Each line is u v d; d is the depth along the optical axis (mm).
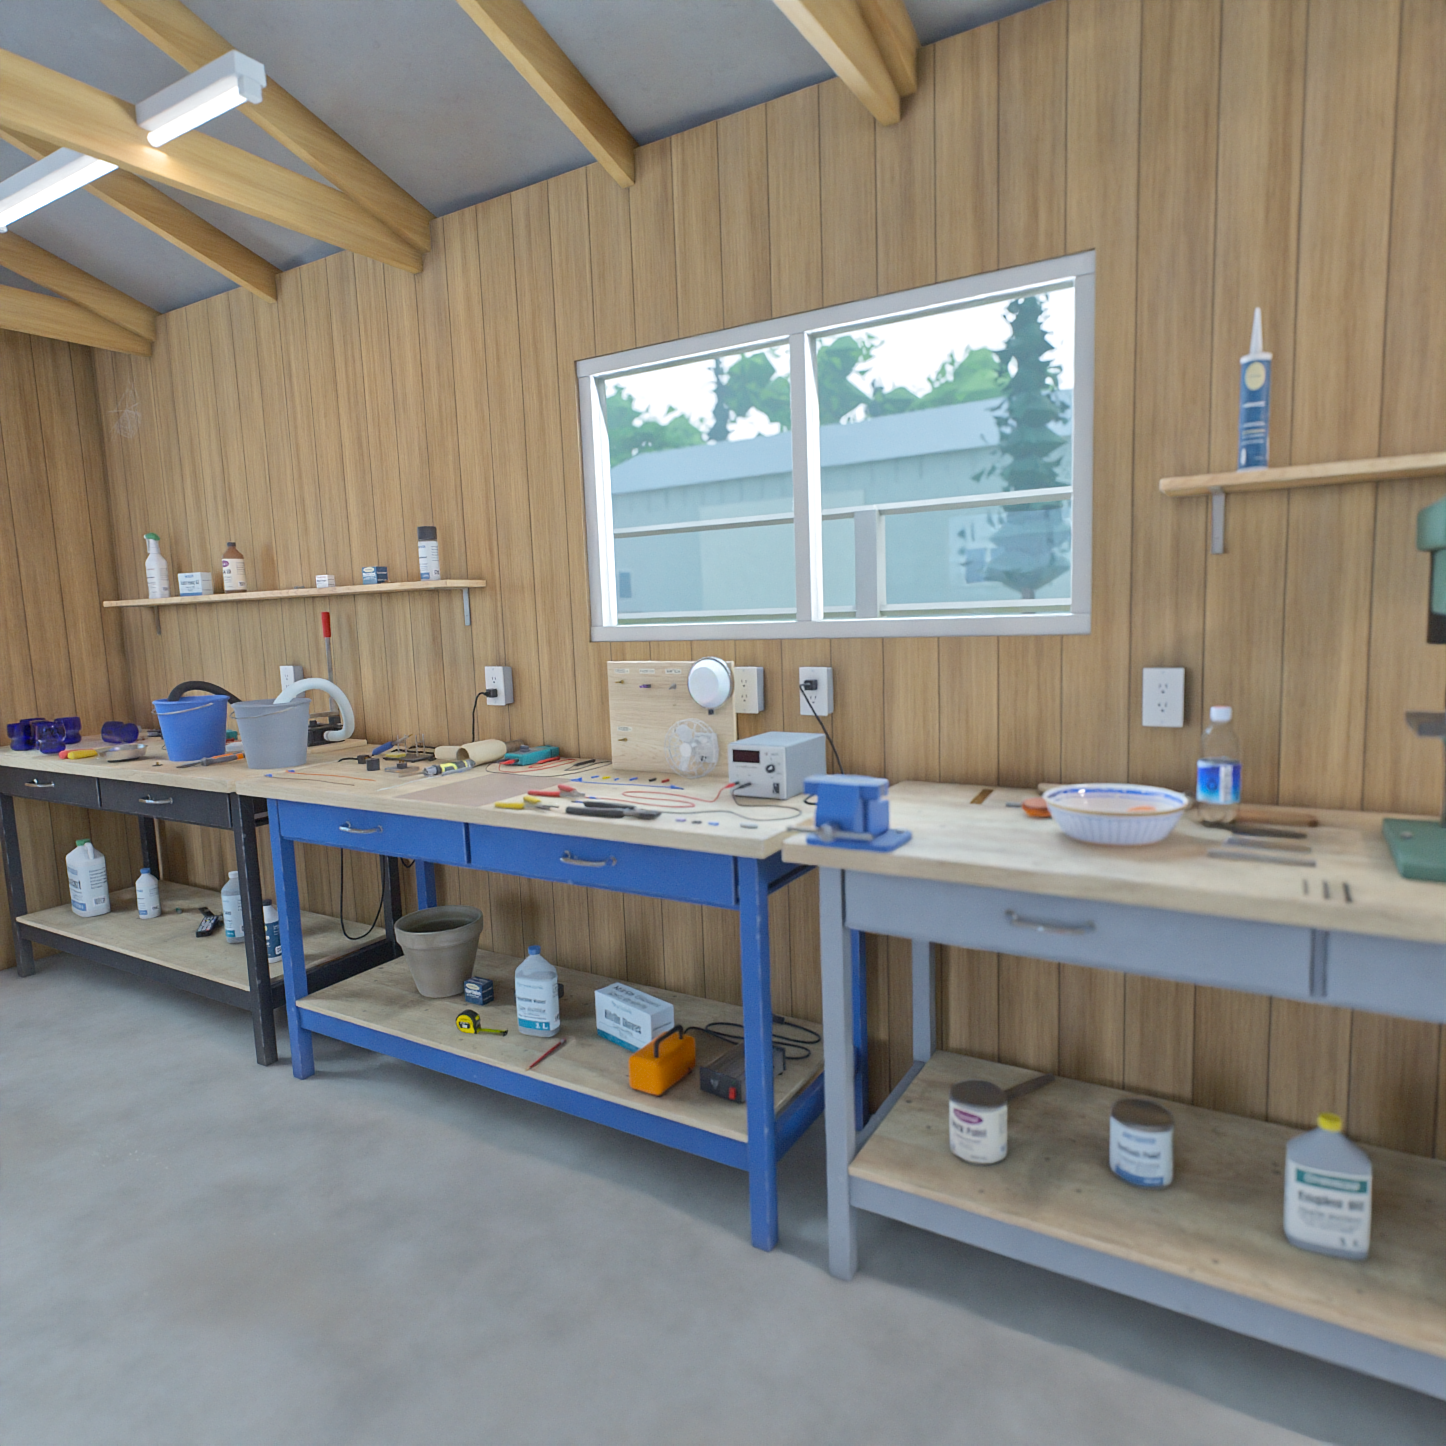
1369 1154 1795
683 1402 1580
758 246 2313
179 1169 2311
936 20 2022
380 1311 1812
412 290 2934
